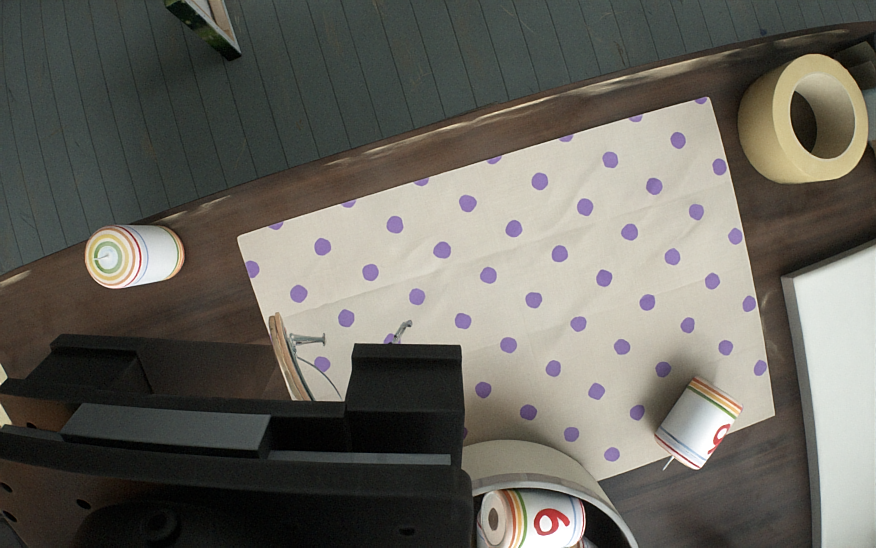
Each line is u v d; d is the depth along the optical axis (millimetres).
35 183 1094
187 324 399
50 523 77
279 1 1067
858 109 345
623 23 1090
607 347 408
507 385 410
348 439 87
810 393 402
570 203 395
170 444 75
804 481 430
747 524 433
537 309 403
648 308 405
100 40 1062
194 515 69
